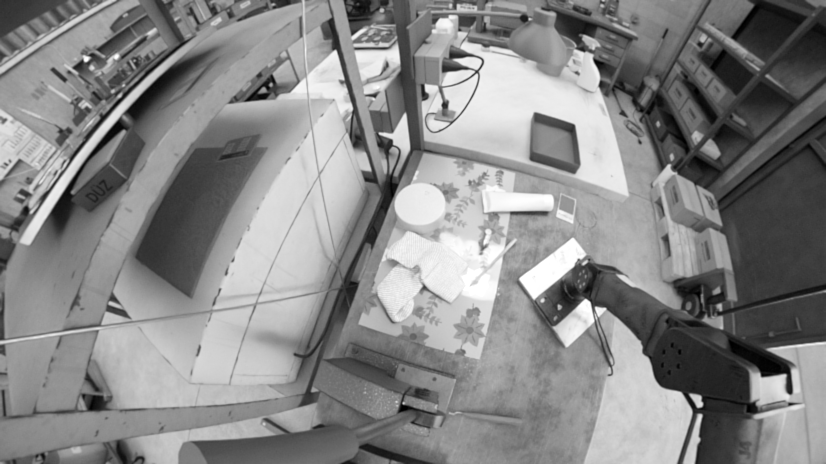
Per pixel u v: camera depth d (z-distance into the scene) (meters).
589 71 0.788
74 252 0.094
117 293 0.267
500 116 0.778
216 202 0.326
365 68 1.003
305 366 0.517
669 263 1.257
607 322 0.487
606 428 0.975
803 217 0.526
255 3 1.321
